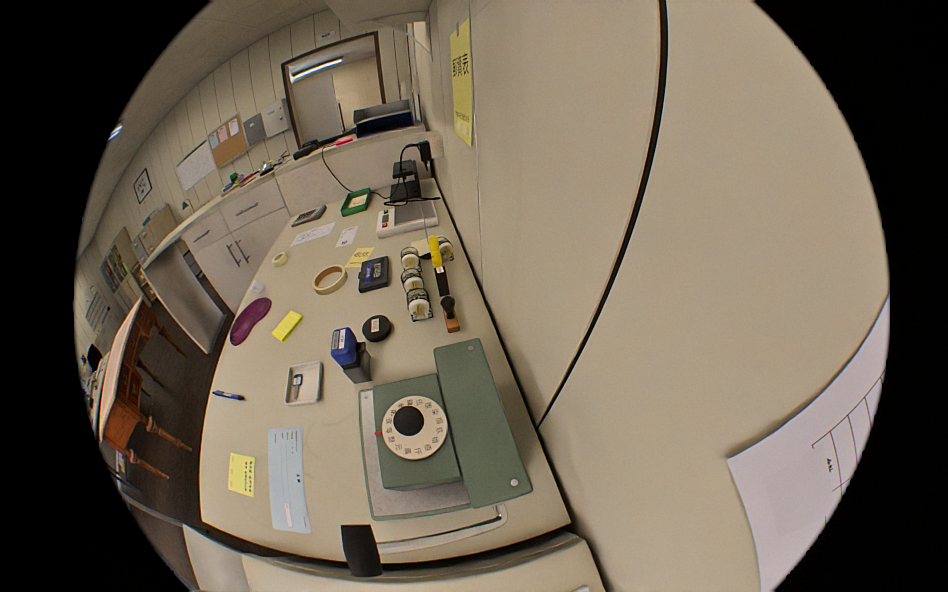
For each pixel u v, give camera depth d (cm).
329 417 32.9
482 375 27.5
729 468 5.4
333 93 217.6
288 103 166.4
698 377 7.9
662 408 10.3
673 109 5.6
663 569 7.2
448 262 57.8
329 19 105.7
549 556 17.3
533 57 12.0
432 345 42.4
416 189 86.4
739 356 5.7
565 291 19.1
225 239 83.1
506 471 20.2
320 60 268.9
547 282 22.0
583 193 13.5
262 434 29.0
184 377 102.7
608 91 8.2
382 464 20.5
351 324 46.0
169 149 91.1
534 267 24.1
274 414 32.0
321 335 44.2
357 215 80.4
